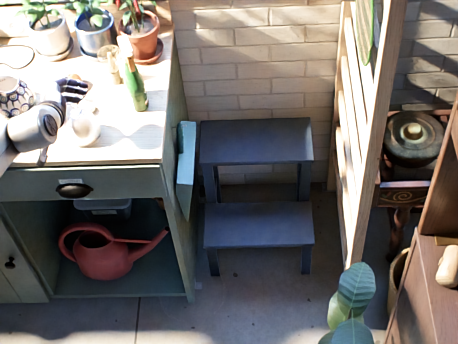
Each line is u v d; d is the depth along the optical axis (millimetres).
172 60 2048
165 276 2421
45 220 2334
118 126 1829
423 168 2657
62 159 1770
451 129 1328
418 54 2182
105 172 1792
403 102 2361
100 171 1789
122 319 2419
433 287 1550
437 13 2049
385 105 1466
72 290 2409
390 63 1367
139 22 1946
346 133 2136
